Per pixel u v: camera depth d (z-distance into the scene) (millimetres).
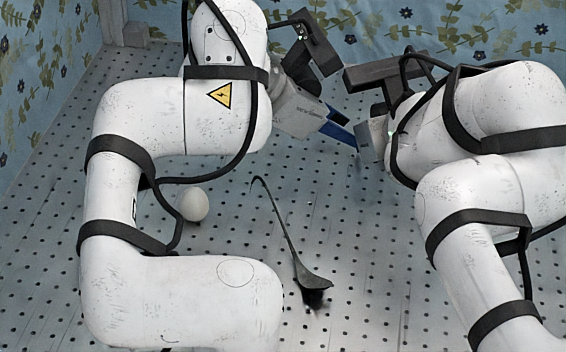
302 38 1030
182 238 1084
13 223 1096
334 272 1057
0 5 1038
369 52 1410
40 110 1214
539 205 724
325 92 1362
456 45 1371
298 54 1029
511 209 715
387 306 1010
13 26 1083
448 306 1014
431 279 1048
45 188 1148
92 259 654
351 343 963
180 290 642
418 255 1080
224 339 655
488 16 1324
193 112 742
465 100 805
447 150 847
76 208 1119
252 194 1158
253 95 742
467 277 661
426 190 722
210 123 745
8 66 1086
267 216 1124
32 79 1169
